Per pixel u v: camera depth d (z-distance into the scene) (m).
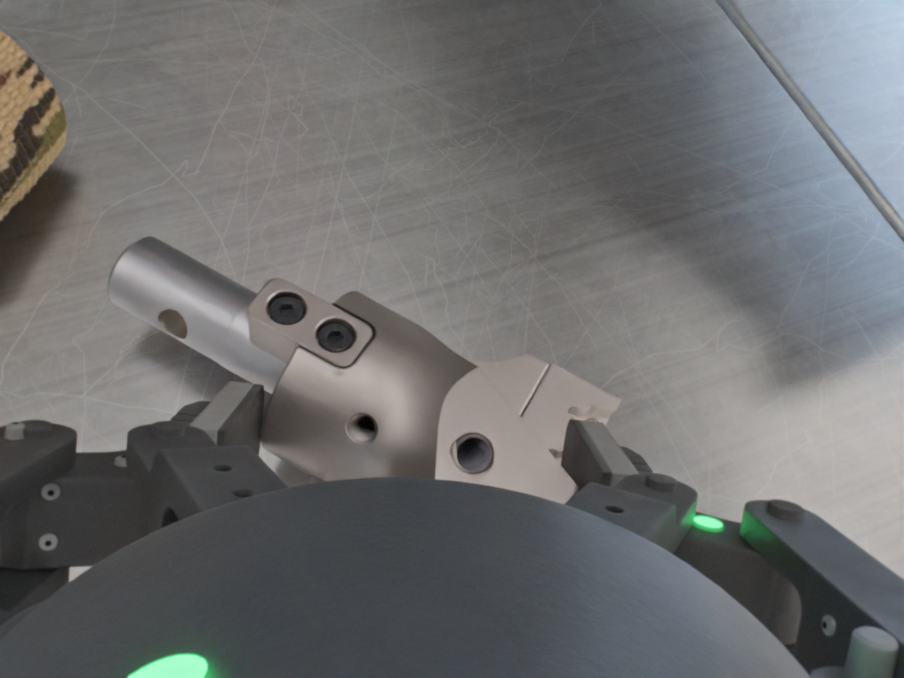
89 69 0.265
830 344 0.250
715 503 0.221
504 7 0.302
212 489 0.110
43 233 0.235
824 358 0.247
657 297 0.250
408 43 0.288
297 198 0.251
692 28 0.309
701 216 0.267
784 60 0.306
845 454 0.233
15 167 0.212
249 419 0.173
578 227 0.259
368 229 0.249
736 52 0.305
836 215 0.274
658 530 0.118
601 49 0.298
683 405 0.234
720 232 0.265
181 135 0.257
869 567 0.125
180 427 0.143
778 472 0.228
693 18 0.311
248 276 0.236
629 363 0.238
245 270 0.237
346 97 0.273
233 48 0.276
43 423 0.137
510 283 0.246
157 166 0.250
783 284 0.258
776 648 0.059
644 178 0.272
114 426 0.211
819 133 0.294
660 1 0.314
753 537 0.139
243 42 0.278
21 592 0.129
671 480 0.147
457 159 0.266
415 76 0.281
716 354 0.243
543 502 0.061
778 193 0.276
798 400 0.239
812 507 0.224
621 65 0.295
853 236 0.271
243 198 0.249
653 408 0.232
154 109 0.260
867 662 0.103
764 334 0.249
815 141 0.289
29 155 0.215
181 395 0.217
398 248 0.247
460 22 0.295
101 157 0.249
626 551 0.058
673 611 0.051
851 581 0.119
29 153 0.215
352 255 0.244
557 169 0.269
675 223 0.264
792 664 0.059
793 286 0.258
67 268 0.231
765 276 0.259
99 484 0.136
